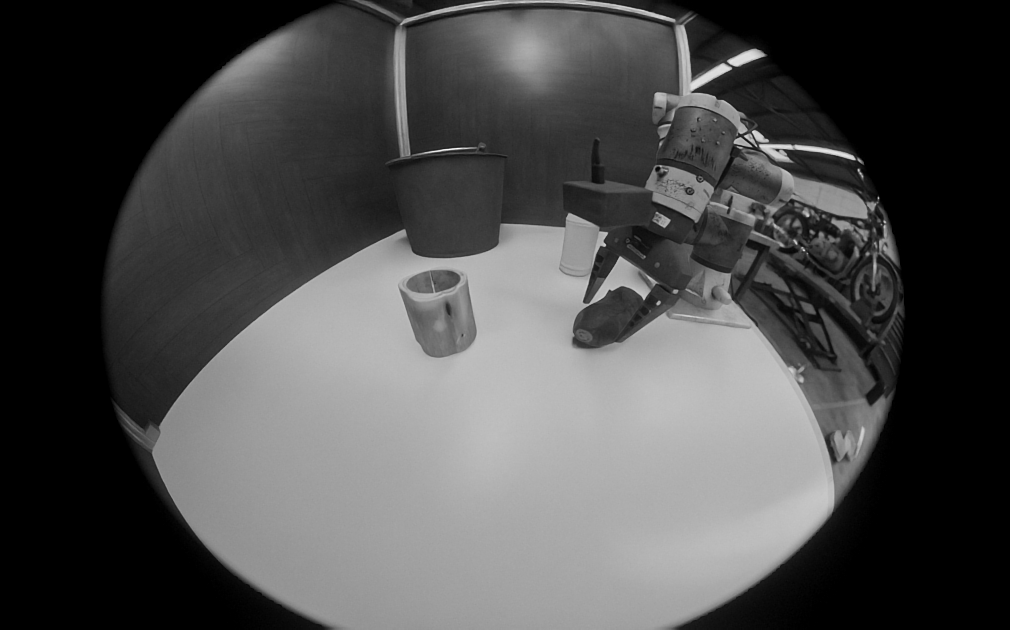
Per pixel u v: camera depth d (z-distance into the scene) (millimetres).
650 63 272
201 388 170
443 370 248
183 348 164
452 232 475
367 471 145
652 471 141
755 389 190
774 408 159
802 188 1587
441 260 515
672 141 123
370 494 128
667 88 327
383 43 256
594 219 149
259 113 154
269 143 223
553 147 587
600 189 129
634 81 346
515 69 395
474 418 199
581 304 358
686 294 343
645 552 80
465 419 197
